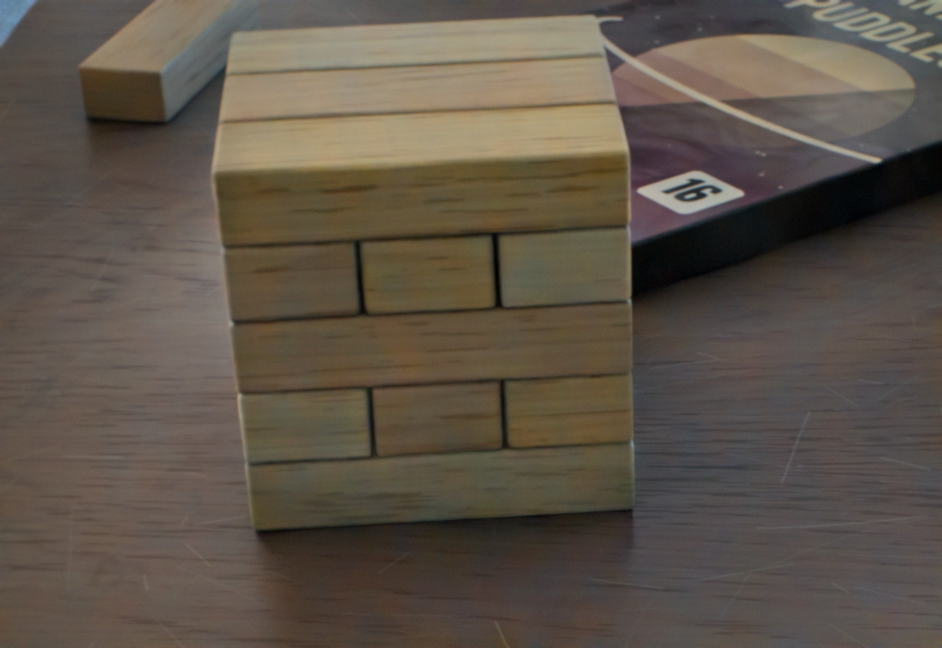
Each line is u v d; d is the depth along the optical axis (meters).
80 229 0.588
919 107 0.605
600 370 0.449
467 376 0.448
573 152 0.426
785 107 0.607
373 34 0.481
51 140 0.638
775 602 0.438
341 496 0.460
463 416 0.452
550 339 0.445
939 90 0.615
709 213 0.552
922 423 0.494
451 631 0.432
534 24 0.484
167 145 0.633
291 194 0.426
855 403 0.502
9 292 0.558
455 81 0.457
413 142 0.432
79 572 0.452
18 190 0.609
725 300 0.546
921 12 0.666
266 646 0.429
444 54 0.470
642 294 0.549
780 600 0.438
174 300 0.552
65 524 0.467
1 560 0.457
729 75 0.628
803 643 0.426
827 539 0.456
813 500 0.469
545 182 0.428
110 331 0.539
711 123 0.599
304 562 0.453
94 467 0.486
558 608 0.438
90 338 0.537
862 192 0.577
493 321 0.442
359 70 0.464
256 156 0.428
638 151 0.585
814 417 0.498
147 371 0.522
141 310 0.548
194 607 0.441
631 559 0.452
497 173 0.426
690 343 0.528
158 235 0.584
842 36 0.651
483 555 0.454
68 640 0.433
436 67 0.464
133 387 0.516
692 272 0.554
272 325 0.439
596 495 0.464
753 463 0.482
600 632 0.431
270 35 0.482
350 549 0.457
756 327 0.534
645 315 0.540
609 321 0.444
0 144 0.636
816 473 0.478
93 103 0.647
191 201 0.601
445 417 0.452
